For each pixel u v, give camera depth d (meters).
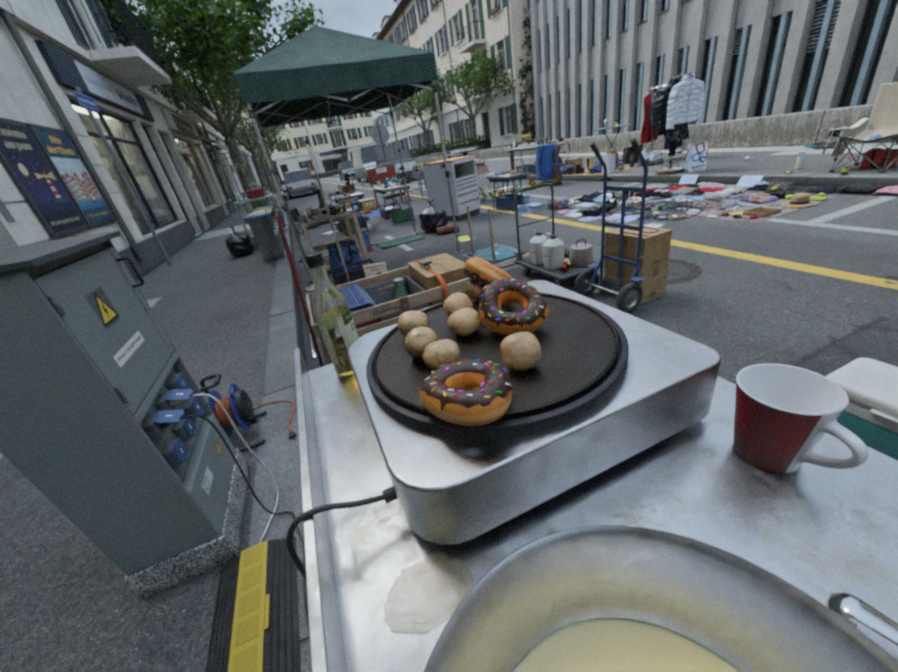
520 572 0.253
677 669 0.239
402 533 0.417
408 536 0.413
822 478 0.392
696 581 0.243
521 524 0.404
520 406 0.394
